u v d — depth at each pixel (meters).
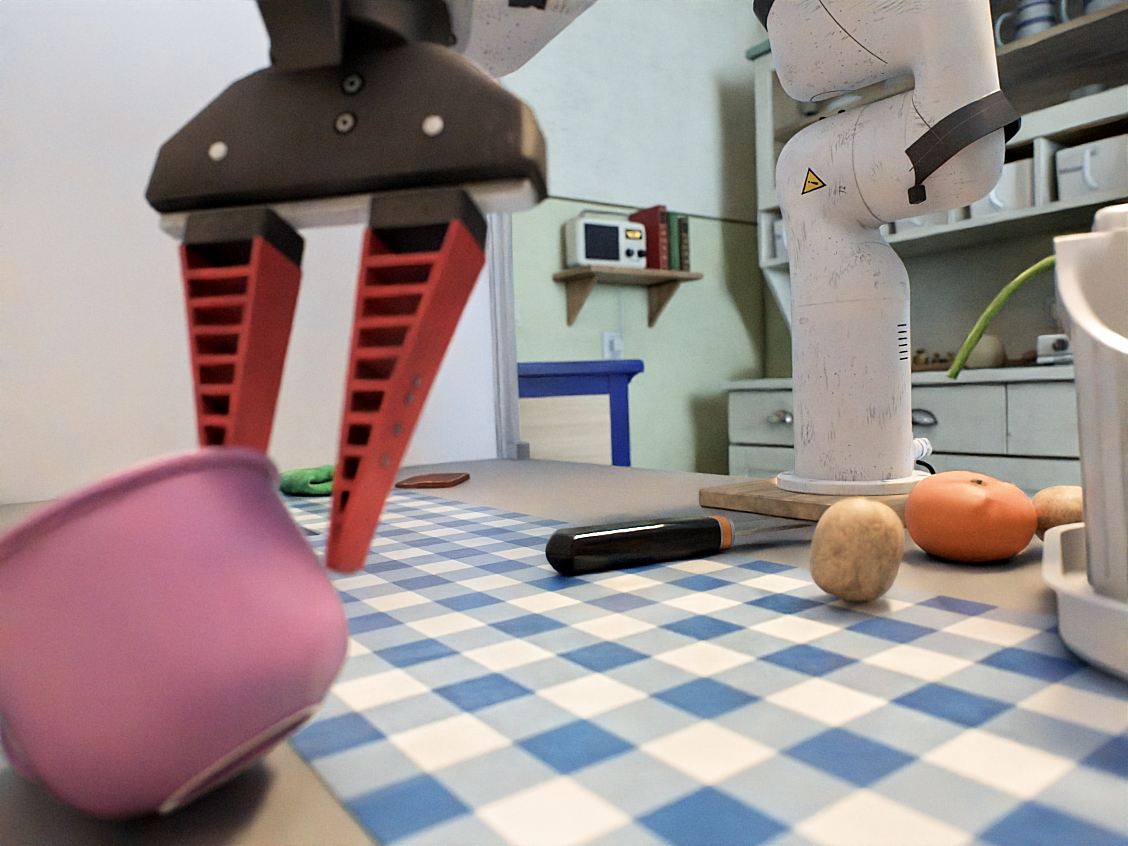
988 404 1.852
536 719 0.258
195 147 0.270
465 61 0.252
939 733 0.236
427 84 0.252
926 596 0.384
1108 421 0.273
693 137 2.758
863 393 0.626
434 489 0.907
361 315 0.239
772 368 2.970
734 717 0.253
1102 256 0.291
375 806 0.207
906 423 0.640
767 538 0.546
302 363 1.122
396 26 0.256
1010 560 0.454
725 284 2.865
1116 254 0.288
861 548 0.356
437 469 1.151
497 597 0.413
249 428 0.248
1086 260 0.293
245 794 0.217
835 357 0.632
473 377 1.284
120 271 0.987
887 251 0.641
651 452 2.674
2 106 0.914
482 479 0.993
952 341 2.377
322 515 0.731
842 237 0.630
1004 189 1.984
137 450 1.002
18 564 0.179
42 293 0.940
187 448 1.036
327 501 0.831
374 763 0.231
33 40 0.930
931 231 2.112
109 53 0.975
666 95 2.681
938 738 0.233
